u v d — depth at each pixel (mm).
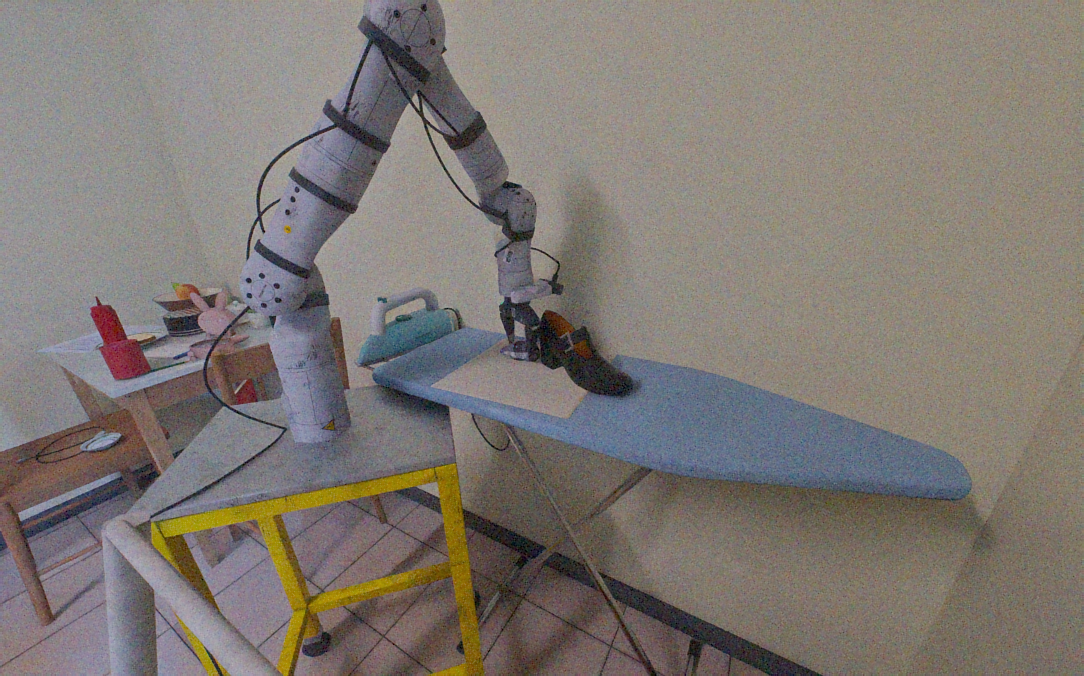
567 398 736
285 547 972
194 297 1407
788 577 946
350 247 1340
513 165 938
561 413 689
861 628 899
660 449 590
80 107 1495
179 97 1547
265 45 1213
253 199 1532
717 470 555
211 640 113
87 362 1272
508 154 934
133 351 1138
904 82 581
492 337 1047
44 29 1396
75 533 1568
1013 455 663
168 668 1111
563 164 877
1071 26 495
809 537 887
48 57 1413
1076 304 571
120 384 1116
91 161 1541
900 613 844
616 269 898
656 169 786
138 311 1728
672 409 692
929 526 761
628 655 1111
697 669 1074
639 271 874
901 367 698
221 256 1822
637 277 880
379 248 1269
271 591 1317
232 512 601
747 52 657
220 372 1006
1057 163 537
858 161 635
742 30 651
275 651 1145
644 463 588
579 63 791
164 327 1590
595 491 1162
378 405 834
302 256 587
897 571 818
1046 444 608
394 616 1229
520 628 1186
